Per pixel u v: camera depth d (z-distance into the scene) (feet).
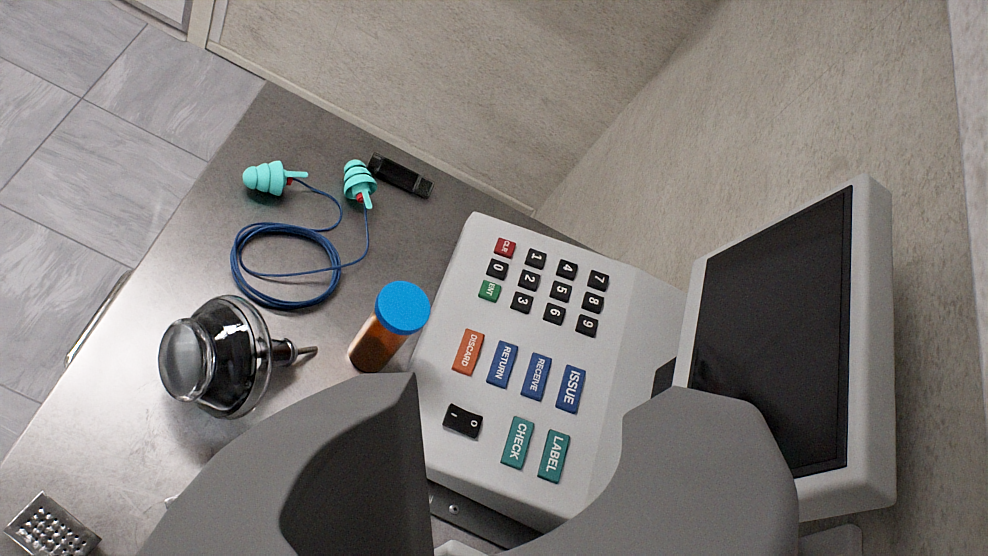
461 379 2.217
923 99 2.430
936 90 2.391
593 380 2.274
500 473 2.080
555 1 5.182
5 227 5.173
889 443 1.597
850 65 2.948
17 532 1.734
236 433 2.035
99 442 1.913
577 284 2.455
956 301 1.918
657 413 0.474
